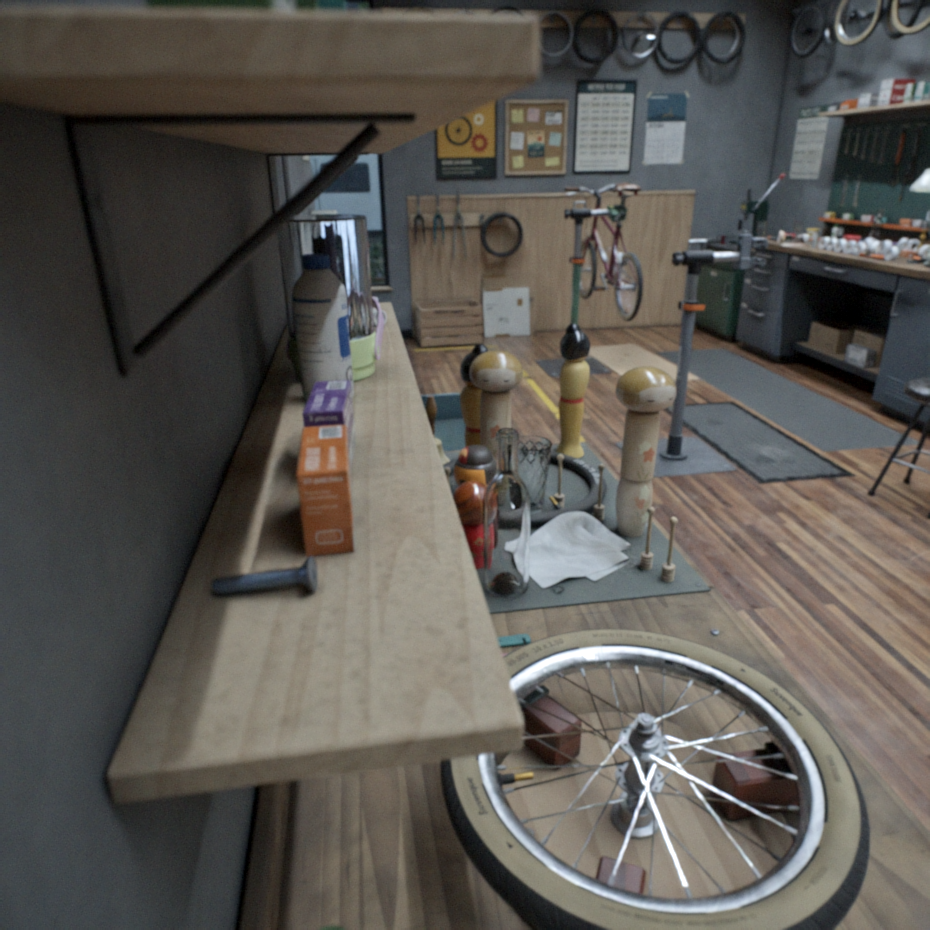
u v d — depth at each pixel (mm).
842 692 2095
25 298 282
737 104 6192
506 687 368
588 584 1101
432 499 578
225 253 725
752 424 4241
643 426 1145
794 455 3783
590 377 5247
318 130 498
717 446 3919
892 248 4298
